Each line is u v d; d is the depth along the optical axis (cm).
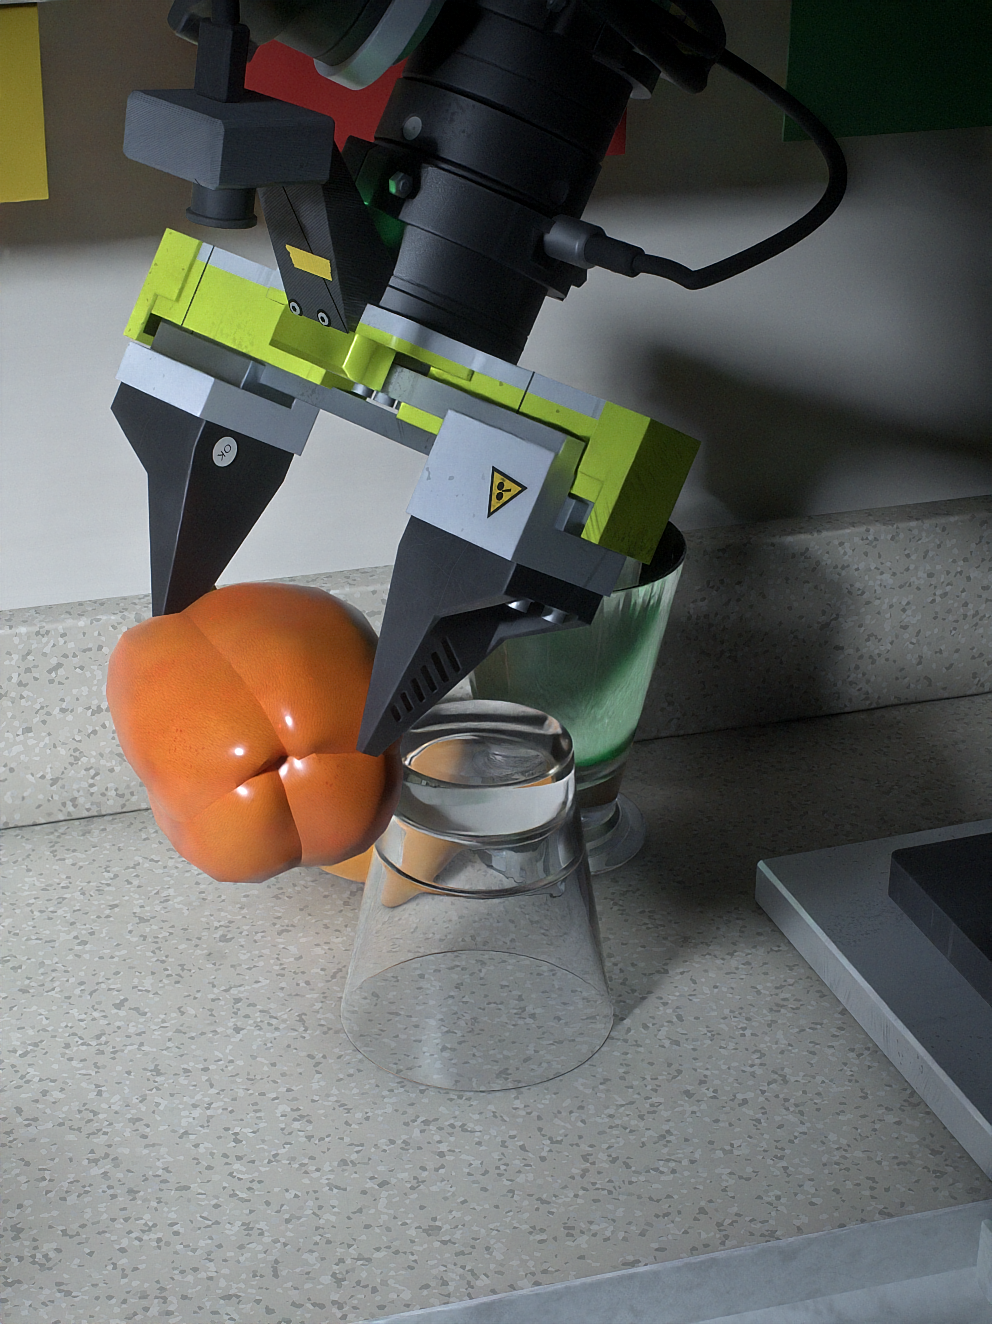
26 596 99.6
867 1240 76.5
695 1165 83.6
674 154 99.7
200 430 73.6
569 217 69.5
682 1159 83.8
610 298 101.4
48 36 91.1
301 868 98.5
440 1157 83.7
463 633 68.9
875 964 90.3
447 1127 85.1
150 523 75.1
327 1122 85.2
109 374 96.9
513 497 66.0
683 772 105.2
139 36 92.0
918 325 105.8
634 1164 83.6
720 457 105.7
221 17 64.7
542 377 67.7
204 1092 86.5
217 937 94.4
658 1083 87.3
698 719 107.5
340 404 72.4
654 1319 75.4
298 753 69.5
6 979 92.0
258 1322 77.0
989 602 109.2
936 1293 77.7
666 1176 83.1
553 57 68.7
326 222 66.9
